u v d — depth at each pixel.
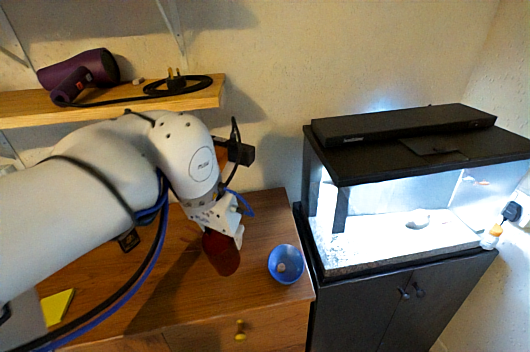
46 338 0.159
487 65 0.744
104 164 0.189
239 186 0.870
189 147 0.251
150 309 0.522
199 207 0.310
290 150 0.829
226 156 0.377
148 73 0.633
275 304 0.518
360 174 0.462
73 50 0.580
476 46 0.751
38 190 0.157
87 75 0.501
